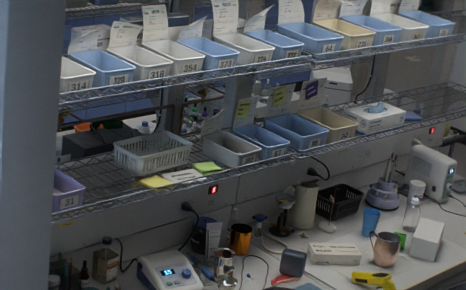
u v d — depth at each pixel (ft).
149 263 10.072
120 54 9.133
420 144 13.922
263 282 10.639
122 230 10.376
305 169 12.349
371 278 10.618
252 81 11.178
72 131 14.136
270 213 12.224
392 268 11.308
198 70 9.205
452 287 10.881
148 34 9.388
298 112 11.495
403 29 11.459
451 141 15.485
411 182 13.120
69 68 8.529
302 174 12.342
